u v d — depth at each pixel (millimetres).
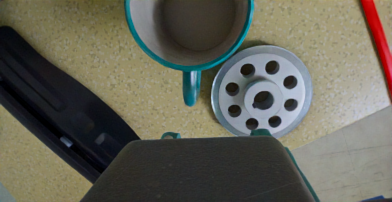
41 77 230
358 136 1232
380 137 1226
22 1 233
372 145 1245
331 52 232
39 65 233
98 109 254
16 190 326
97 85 260
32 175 312
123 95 262
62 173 306
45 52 251
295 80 238
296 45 233
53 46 248
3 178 320
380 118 1190
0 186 674
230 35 198
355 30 223
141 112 268
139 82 256
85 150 230
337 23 223
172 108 264
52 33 243
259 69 230
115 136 251
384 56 223
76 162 228
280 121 251
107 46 245
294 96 236
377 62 232
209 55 181
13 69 216
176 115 266
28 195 327
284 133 251
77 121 236
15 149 299
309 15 222
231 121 250
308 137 265
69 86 244
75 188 313
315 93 248
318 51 233
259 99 254
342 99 248
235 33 169
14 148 299
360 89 243
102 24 237
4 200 665
